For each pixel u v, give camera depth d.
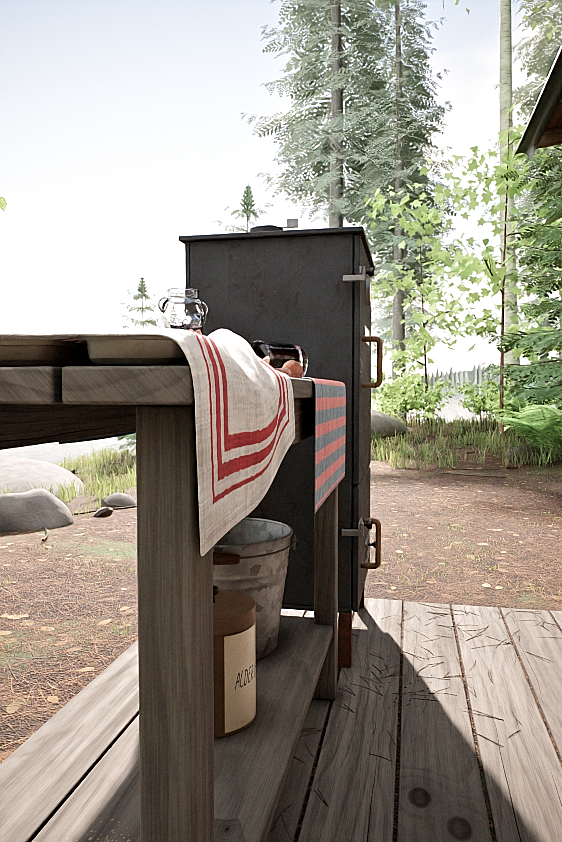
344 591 1.457
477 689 1.359
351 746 1.141
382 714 1.254
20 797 0.748
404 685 1.377
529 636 1.654
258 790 0.761
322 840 0.902
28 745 0.858
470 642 1.614
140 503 0.450
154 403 0.415
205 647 0.469
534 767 1.077
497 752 1.121
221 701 0.875
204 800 0.470
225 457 0.474
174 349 0.429
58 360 0.467
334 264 1.426
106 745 0.858
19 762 0.819
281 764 0.814
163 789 0.457
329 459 1.070
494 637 1.647
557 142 3.856
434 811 0.963
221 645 0.871
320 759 1.100
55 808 0.731
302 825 0.933
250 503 0.549
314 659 1.134
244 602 0.932
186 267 1.498
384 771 1.065
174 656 0.450
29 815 0.716
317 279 1.436
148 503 0.449
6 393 0.434
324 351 1.440
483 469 5.235
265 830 0.697
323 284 1.433
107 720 0.923
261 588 1.109
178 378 0.410
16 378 0.432
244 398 0.515
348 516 1.447
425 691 1.349
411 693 1.340
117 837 0.681
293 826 0.931
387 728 1.201
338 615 1.463
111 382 0.420
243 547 1.077
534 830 0.922
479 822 0.939
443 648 1.575
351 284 1.421
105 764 0.814
